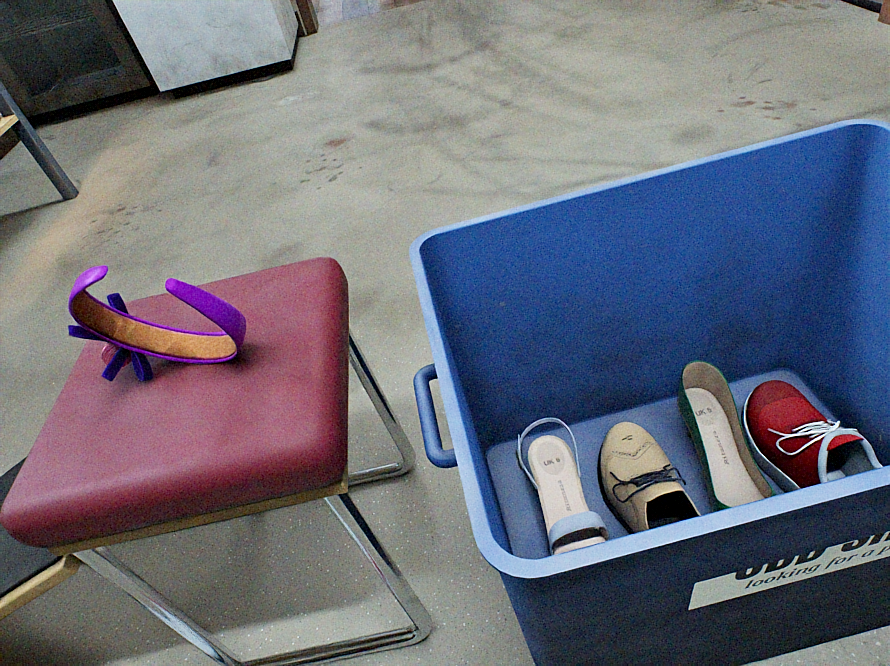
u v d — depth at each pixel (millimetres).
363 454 941
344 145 1872
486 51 2281
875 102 1435
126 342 508
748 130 1454
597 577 379
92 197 1960
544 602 393
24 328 1428
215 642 668
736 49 1833
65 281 1564
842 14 1875
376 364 1091
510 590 403
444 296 693
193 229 1643
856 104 1446
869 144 646
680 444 835
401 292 1239
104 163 2183
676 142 1479
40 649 802
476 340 752
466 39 2443
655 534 350
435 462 500
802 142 646
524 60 2126
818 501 345
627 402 885
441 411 976
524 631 472
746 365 877
